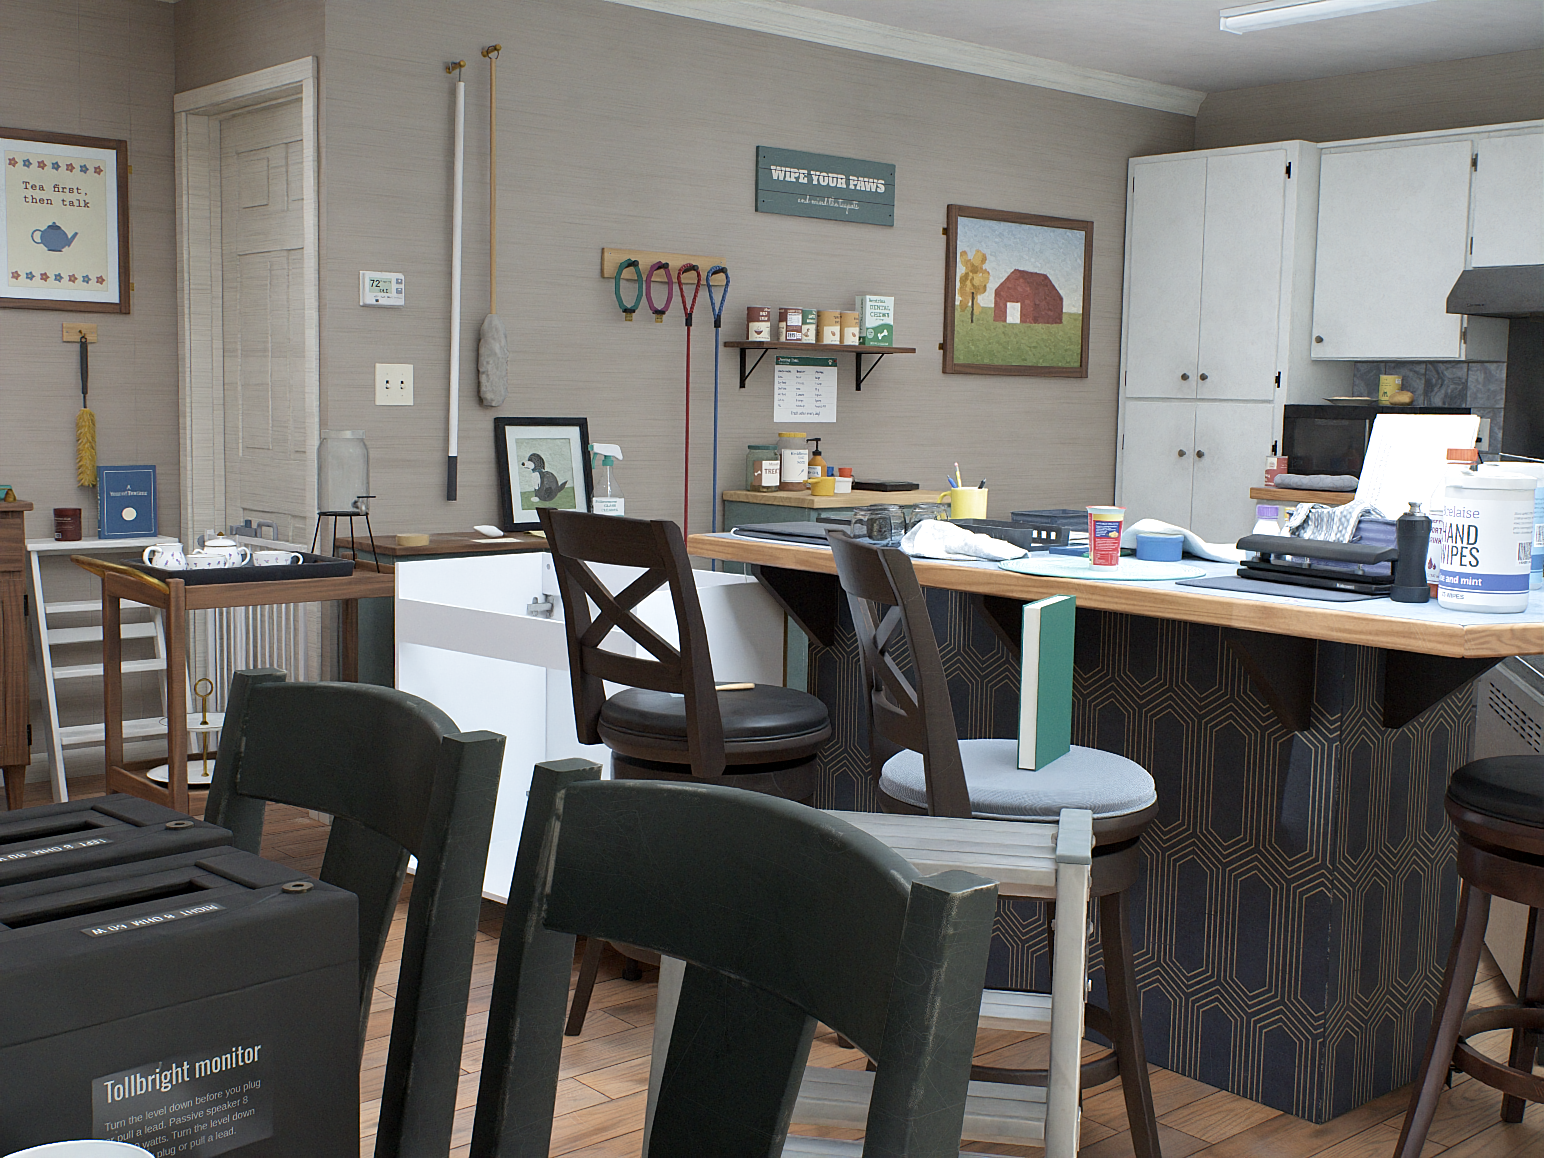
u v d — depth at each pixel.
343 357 4.796
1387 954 3.084
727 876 1.046
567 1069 3.166
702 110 5.520
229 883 1.013
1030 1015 1.971
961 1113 0.883
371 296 4.805
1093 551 3.042
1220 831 3.104
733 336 5.687
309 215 4.766
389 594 4.249
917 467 6.299
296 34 4.800
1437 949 3.201
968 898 0.871
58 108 5.205
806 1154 2.157
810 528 3.621
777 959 1.006
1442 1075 2.740
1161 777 3.194
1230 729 3.077
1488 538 2.550
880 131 6.028
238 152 5.347
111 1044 0.888
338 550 4.839
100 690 5.448
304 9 4.757
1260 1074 3.069
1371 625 2.509
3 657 4.837
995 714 3.492
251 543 5.236
